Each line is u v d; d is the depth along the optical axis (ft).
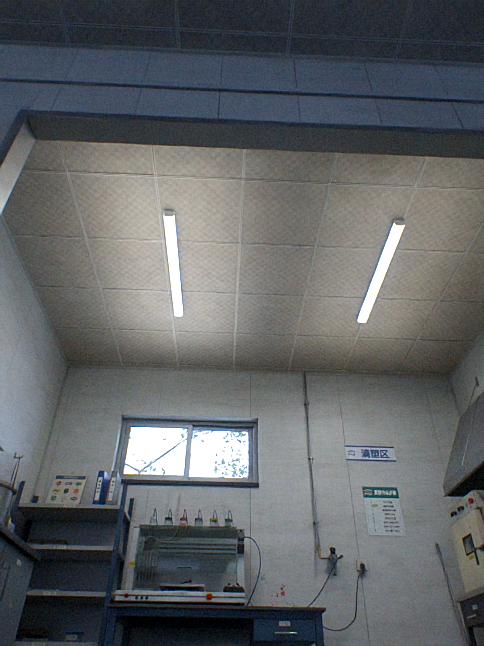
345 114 7.851
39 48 8.774
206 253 12.941
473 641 11.826
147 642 12.586
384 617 13.141
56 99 7.767
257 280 13.754
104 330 15.736
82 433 15.947
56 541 13.506
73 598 12.307
